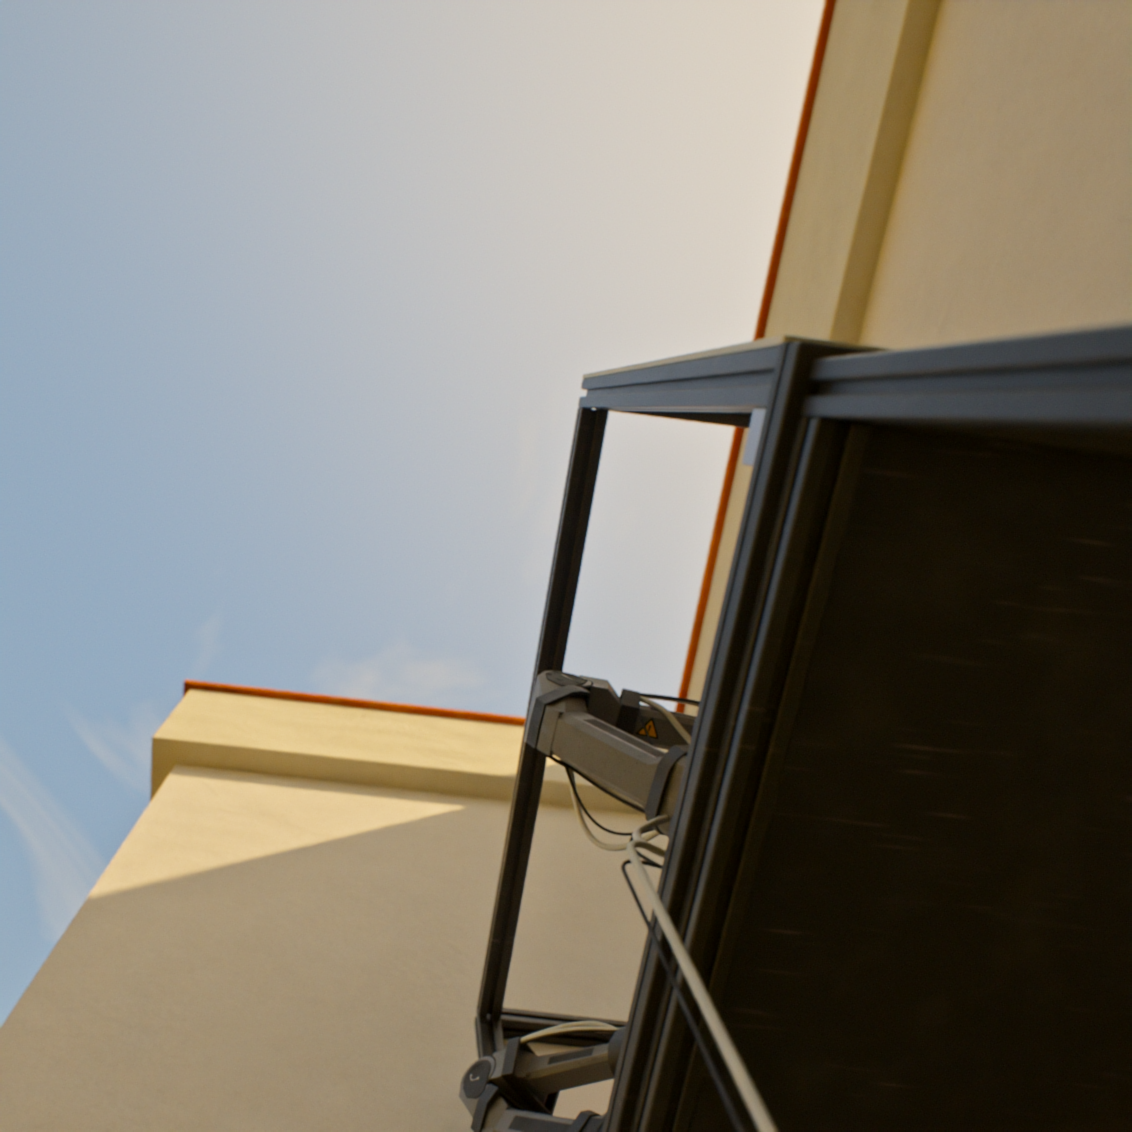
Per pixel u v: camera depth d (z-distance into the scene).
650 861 0.828
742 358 0.741
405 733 3.422
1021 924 0.763
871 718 0.712
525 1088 1.245
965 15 2.329
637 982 0.817
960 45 2.336
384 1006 1.999
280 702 3.602
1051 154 1.941
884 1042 0.799
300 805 2.928
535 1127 1.153
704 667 3.454
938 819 0.736
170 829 2.673
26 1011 1.854
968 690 0.704
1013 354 0.420
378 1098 1.733
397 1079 1.787
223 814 2.805
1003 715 0.710
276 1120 1.652
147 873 2.422
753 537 0.674
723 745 0.713
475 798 3.139
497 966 1.731
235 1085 1.723
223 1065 1.770
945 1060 0.803
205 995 1.966
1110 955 0.770
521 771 1.605
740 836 0.714
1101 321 1.745
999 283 2.069
